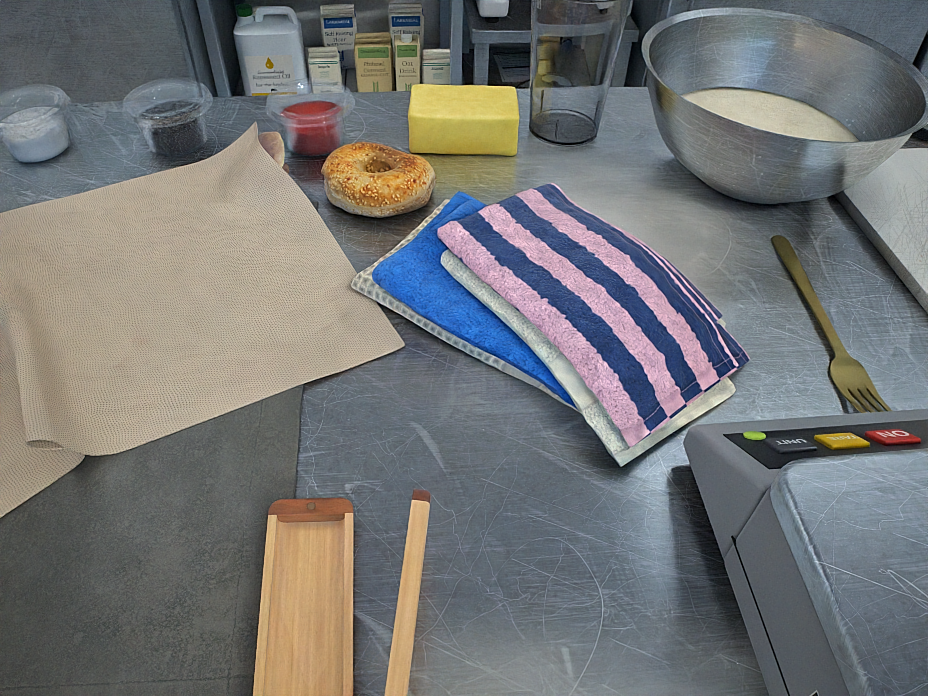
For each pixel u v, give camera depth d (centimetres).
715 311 49.8
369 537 39.4
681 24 64.2
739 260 56.6
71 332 48.7
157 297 51.4
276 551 37.3
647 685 34.3
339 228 58.1
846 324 51.9
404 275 49.3
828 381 48.0
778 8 178.5
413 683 34.1
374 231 58.0
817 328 51.5
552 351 44.2
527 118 70.9
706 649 35.5
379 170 60.1
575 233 49.2
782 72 67.4
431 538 39.5
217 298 51.5
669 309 46.3
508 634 35.9
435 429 44.6
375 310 51.4
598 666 34.9
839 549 27.5
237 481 41.2
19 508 39.5
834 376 48.0
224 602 36.3
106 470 41.5
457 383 47.2
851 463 30.3
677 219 60.1
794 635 30.2
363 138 67.6
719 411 46.1
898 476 29.8
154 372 46.5
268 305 51.1
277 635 34.6
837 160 51.6
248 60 200.6
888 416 41.4
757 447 37.2
